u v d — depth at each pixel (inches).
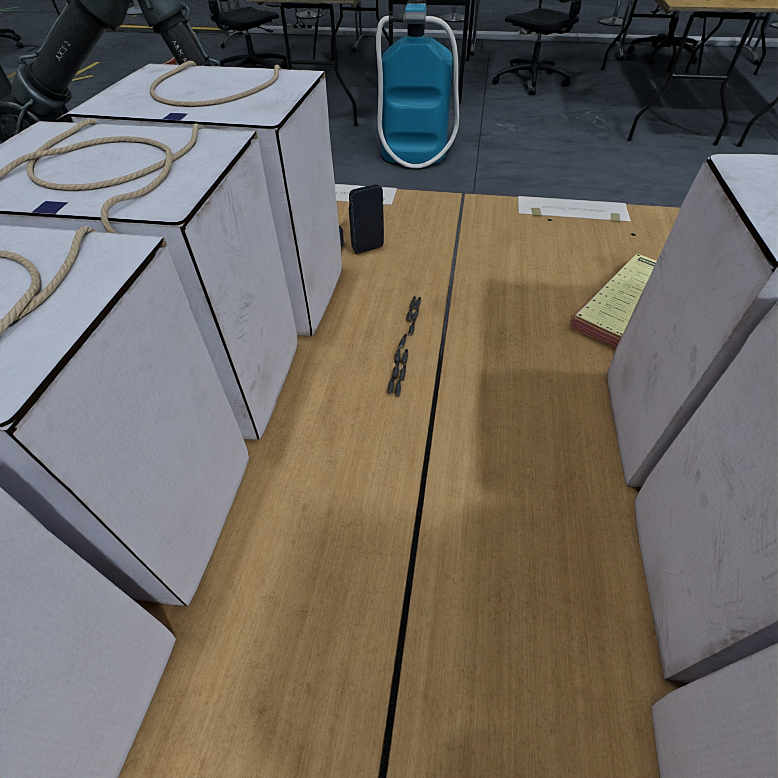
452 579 27.23
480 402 35.65
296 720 23.00
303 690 23.81
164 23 38.20
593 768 21.65
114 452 18.81
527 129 138.31
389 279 45.69
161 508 22.50
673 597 23.77
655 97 123.62
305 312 38.65
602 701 23.31
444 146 123.02
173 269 21.41
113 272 18.84
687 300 25.32
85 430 17.13
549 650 24.79
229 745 22.41
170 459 22.78
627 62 176.53
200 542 26.79
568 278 45.35
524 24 147.90
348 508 30.21
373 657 24.71
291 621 25.91
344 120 144.84
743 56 178.97
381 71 109.04
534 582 27.05
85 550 21.50
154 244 20.09
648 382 29.04
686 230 26.27
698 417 23.38
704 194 24.65
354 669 24.37
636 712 23.00
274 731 22.73
